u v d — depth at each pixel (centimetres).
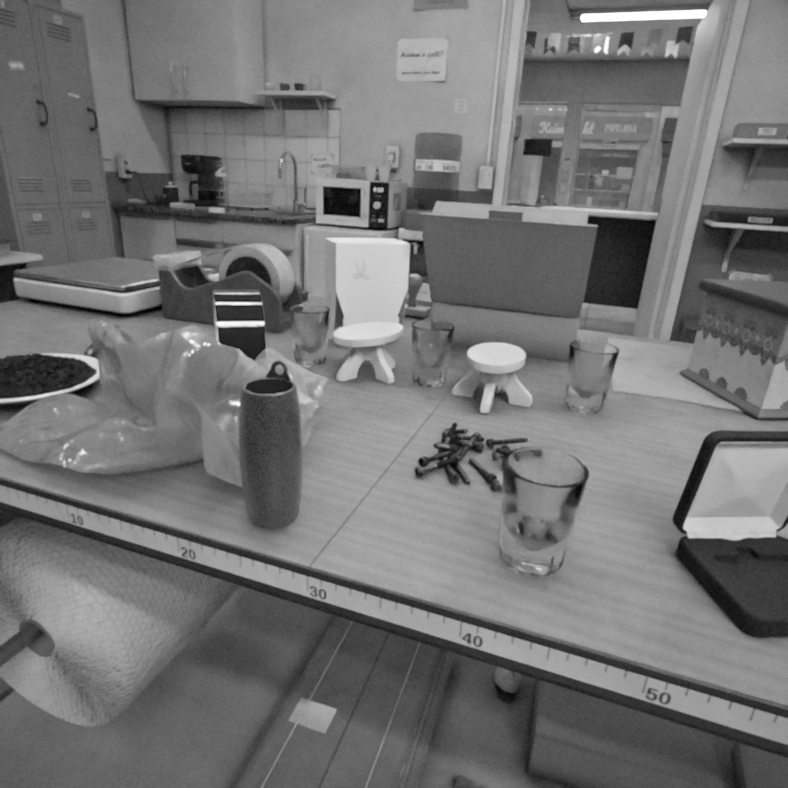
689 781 83.2
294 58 341.6
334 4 323.8
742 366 65.2
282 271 85.2
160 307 97.5
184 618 78.2
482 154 323.3
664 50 677.6
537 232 66.8
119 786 87.4
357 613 35.1
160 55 338.5
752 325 63.7
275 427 35.9
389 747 90.4
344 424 55.8
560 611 32.8
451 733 98.5
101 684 72.4
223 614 122.1
